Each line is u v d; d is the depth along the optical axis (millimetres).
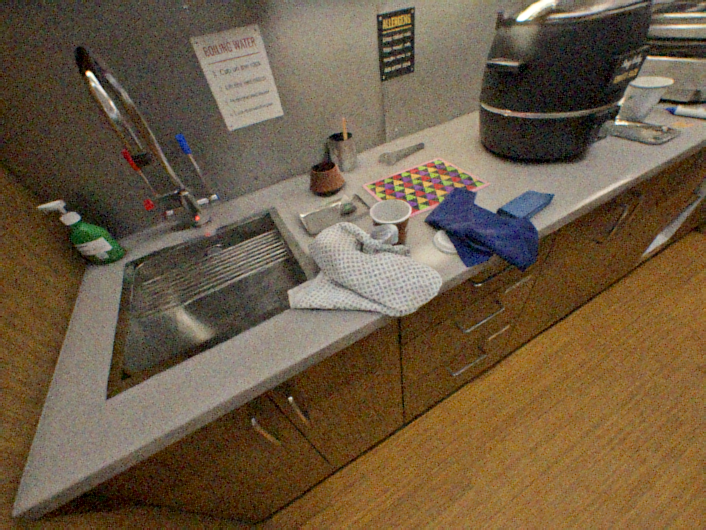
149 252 718
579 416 1116
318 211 738
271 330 491
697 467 964
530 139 709
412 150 901
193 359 470
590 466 1004
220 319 747
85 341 532
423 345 740
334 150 846
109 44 574
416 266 494
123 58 594
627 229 1008
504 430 1117
